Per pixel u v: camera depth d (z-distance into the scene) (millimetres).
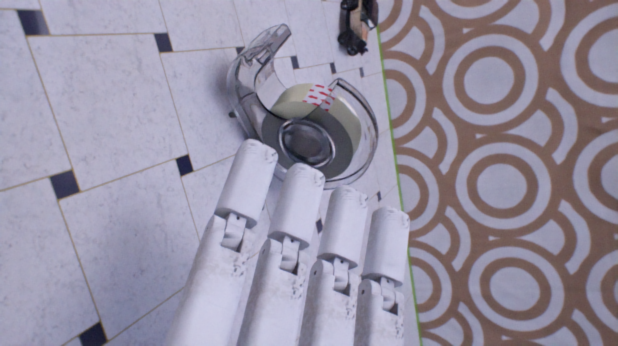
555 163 404
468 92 432
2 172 151
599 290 400
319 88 240
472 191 443
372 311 149
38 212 160
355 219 162
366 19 380
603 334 403
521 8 401
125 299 186
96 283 176
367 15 401
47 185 163
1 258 149
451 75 438
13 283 151
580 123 390
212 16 250
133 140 197
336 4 391
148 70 208
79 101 177
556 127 399
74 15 179
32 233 157
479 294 453
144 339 192
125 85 196
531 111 408
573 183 399
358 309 156
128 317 187
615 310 396
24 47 161
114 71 192
